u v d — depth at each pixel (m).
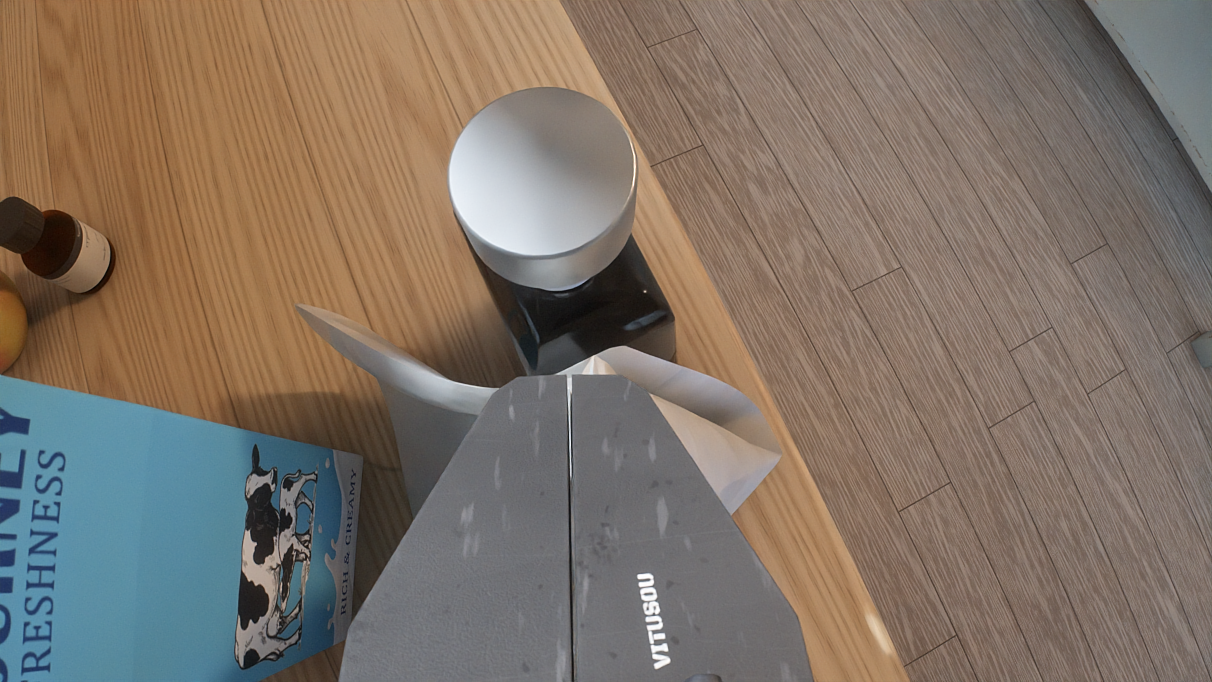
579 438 0.135
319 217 0.335
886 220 1.219
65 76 0.354
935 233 1.216
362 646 0.100
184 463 0.168
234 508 0.194
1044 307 1.190
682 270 0.331
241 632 0.195
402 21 0.360
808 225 1.214
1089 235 1.224
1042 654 1.058
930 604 1.077
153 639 0.150
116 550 0.141
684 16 1.305
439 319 0.324
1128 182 1.252
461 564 0.113
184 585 0.166
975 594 1.081
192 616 0.169
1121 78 1.308
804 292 1.187
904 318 1.181
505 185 0.147
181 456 0.166
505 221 0.145
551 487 0.125
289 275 0.328
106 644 0.135
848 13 1.316
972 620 1.071
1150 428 1.144
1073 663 1.054
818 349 1.166
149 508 0.152
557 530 0.118
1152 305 1.196
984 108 1.277
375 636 0.102
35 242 0.272
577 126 0.150
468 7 0.362
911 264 1.202
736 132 1.251
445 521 0.119
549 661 0.100
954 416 1.145
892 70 1.289
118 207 0.335
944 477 1.123
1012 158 1.254
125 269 0.328
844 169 1.239
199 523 0.174
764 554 0.304
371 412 0.314
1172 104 1.045
